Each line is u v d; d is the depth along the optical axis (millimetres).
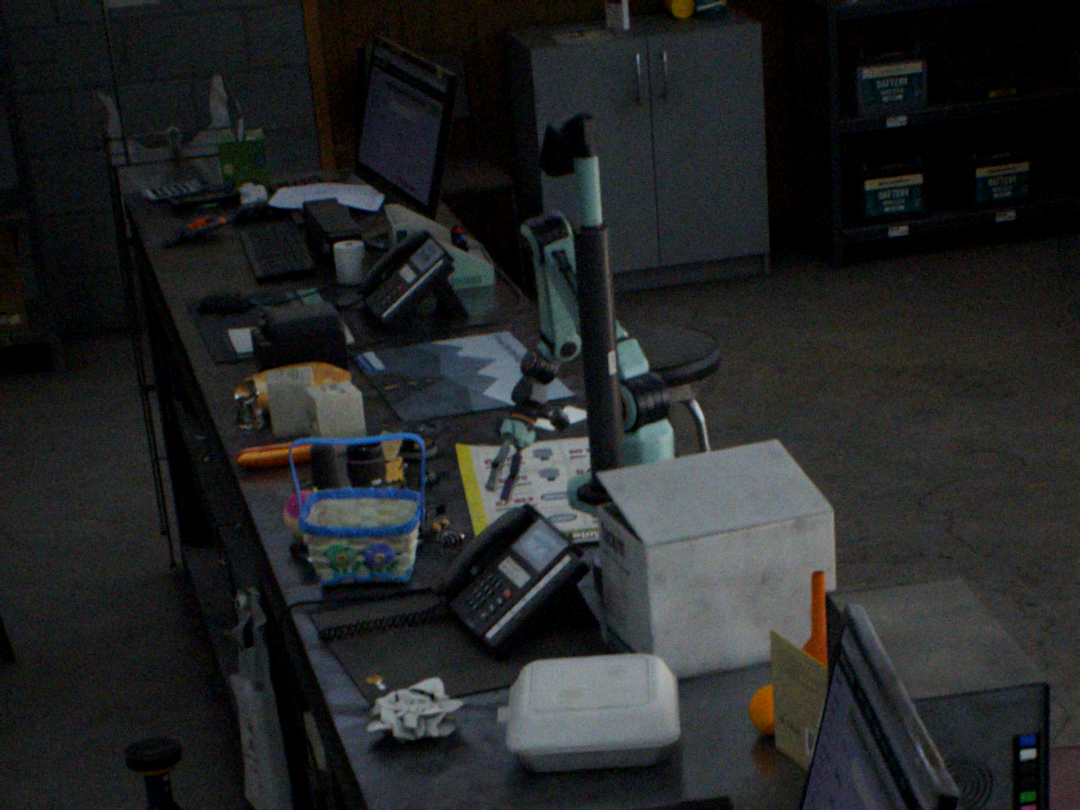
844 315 8966
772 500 3749
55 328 8886
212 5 9043
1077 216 9917
